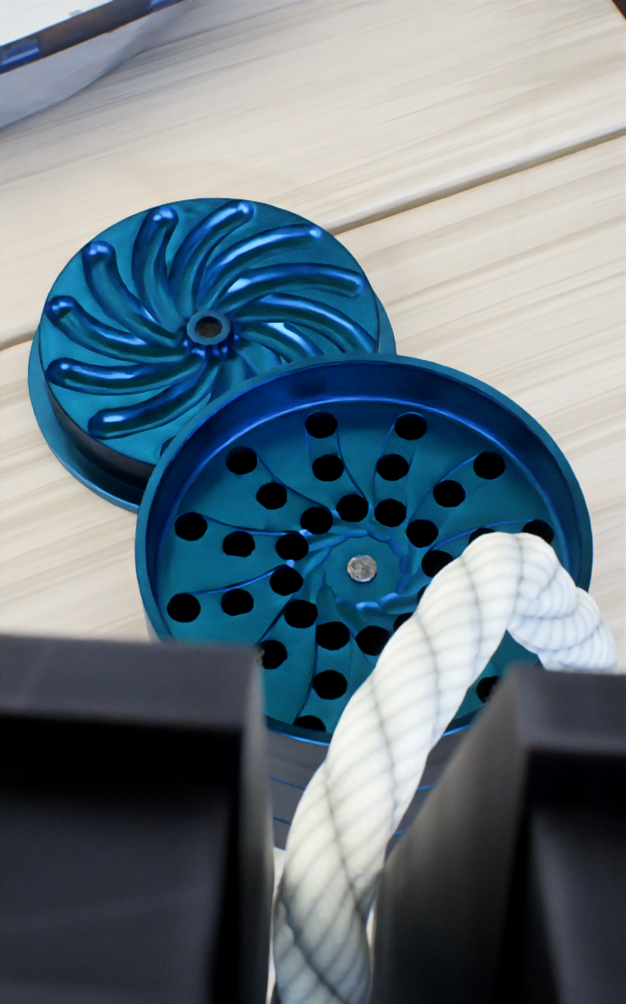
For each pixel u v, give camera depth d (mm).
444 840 77
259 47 292
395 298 264
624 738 51
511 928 53
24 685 52
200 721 51
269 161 279
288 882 131
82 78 277
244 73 289
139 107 286
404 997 96
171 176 278
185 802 50
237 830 52
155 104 286
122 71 290
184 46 293
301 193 276
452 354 258
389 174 277
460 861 69
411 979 92
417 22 294
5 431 253
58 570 241
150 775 51
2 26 293
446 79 287
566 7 295
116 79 289
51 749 51
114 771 51
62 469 249
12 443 252
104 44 266
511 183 275
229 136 282
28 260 270
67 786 51
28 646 54
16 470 250
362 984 134
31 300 266
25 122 285
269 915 122
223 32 294
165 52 292
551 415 252
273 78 289
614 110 283
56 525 245
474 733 66
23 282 268
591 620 169
